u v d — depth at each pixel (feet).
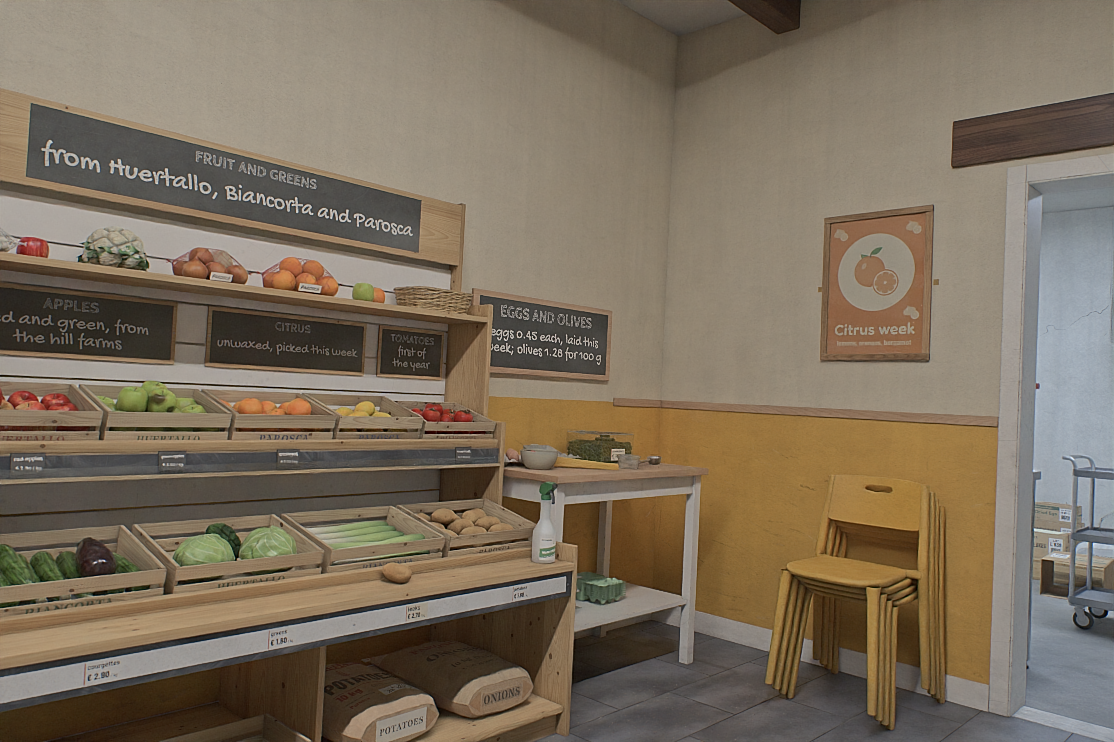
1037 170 10.610
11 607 5.848
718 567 13.517
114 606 6.277
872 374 11.952
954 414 11.160
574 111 12.775
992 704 10.637
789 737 9.525
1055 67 10.553
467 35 11.231
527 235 12.101
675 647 12.782
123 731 8.035
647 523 14.266
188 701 8.690
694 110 14.322
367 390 10.117
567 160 12.681
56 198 7.734
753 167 13.469
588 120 13.008
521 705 9.211
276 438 8.193
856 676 11.822
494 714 8.915
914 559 11.415
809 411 12.558
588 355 12.980
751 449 13.221
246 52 9.021
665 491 11.586
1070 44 10.451
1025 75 10.786
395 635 10.553
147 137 8.093
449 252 10.796
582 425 13.028
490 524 9.712
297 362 9.413
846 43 12.491
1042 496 22.009
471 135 11.311
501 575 8.471
